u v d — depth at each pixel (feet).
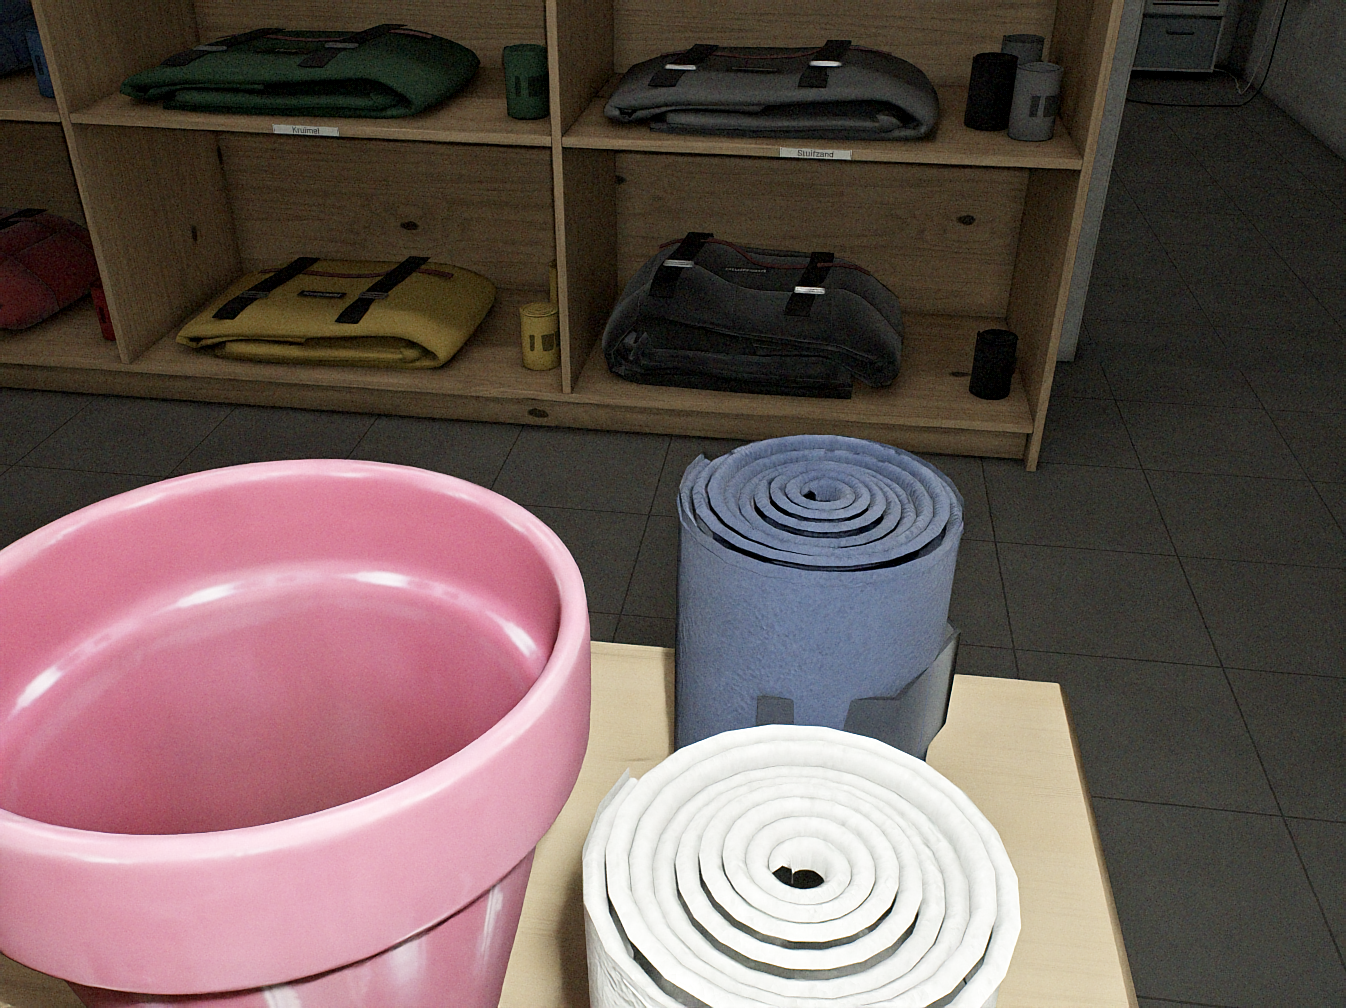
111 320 7.890
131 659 1.020
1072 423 8.137
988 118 7.024
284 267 8.890
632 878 0.706
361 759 1.147
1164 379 8.739
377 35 7.748
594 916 0.687
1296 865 4.863
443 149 8.789
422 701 1.110
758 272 7.945
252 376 7.962
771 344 7.597
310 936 0.719
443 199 8.982
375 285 8.458
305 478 1.047
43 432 7.891
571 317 7.538
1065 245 6.876
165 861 0.672
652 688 1.437
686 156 8.582
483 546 1.028
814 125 6.840
